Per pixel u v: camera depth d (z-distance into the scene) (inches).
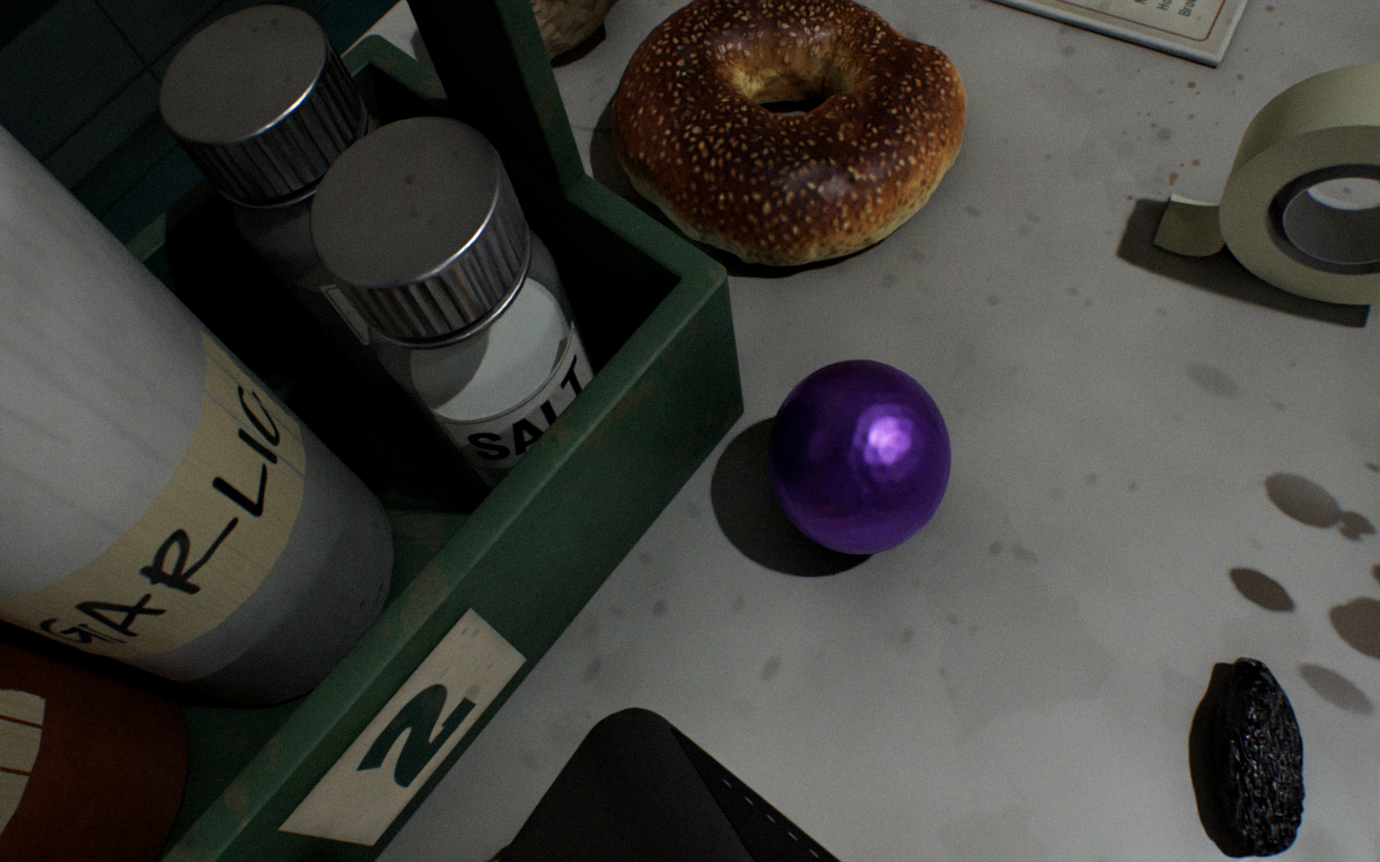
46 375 4.83
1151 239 9.75
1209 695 7.69
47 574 5.49
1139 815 7.37
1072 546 8.41
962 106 10.12
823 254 9.92
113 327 5.26
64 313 4.90
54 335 4.84
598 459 7.36
